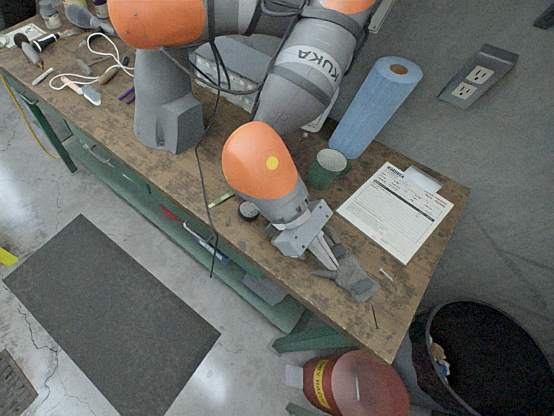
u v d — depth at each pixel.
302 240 0.523
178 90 0.730
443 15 0.599
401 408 0.930
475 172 0.760
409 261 0.677
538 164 0.660
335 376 0.980
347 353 1.018
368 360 0.999
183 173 0.816
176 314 1.450
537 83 0.574
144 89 0.723
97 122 0.922
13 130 2.131
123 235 1.689
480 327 1.019
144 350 1.368
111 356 1.356
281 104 0.509
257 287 1.218
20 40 1.094
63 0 1.221
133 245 1.657
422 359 0.891
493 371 1.000
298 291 0.645
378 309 0.625
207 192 0.783
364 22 0.462
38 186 1.871
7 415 1.247
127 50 1.126
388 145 0.871
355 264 0.663
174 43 0.576
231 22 0.553
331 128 0.905
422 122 0.764
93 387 1.302
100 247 1.637
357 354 1.013
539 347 0.873
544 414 0.801
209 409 1.258
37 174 1.921
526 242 0.793
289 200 0.492
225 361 1.353
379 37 0.700
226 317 1.454
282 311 1.255
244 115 0.936
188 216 0.863
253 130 0.463
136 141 0.879
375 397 0.934
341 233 0.718
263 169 0.466
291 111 0.512
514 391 0.913
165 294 1.503
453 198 0.766
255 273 0.806
